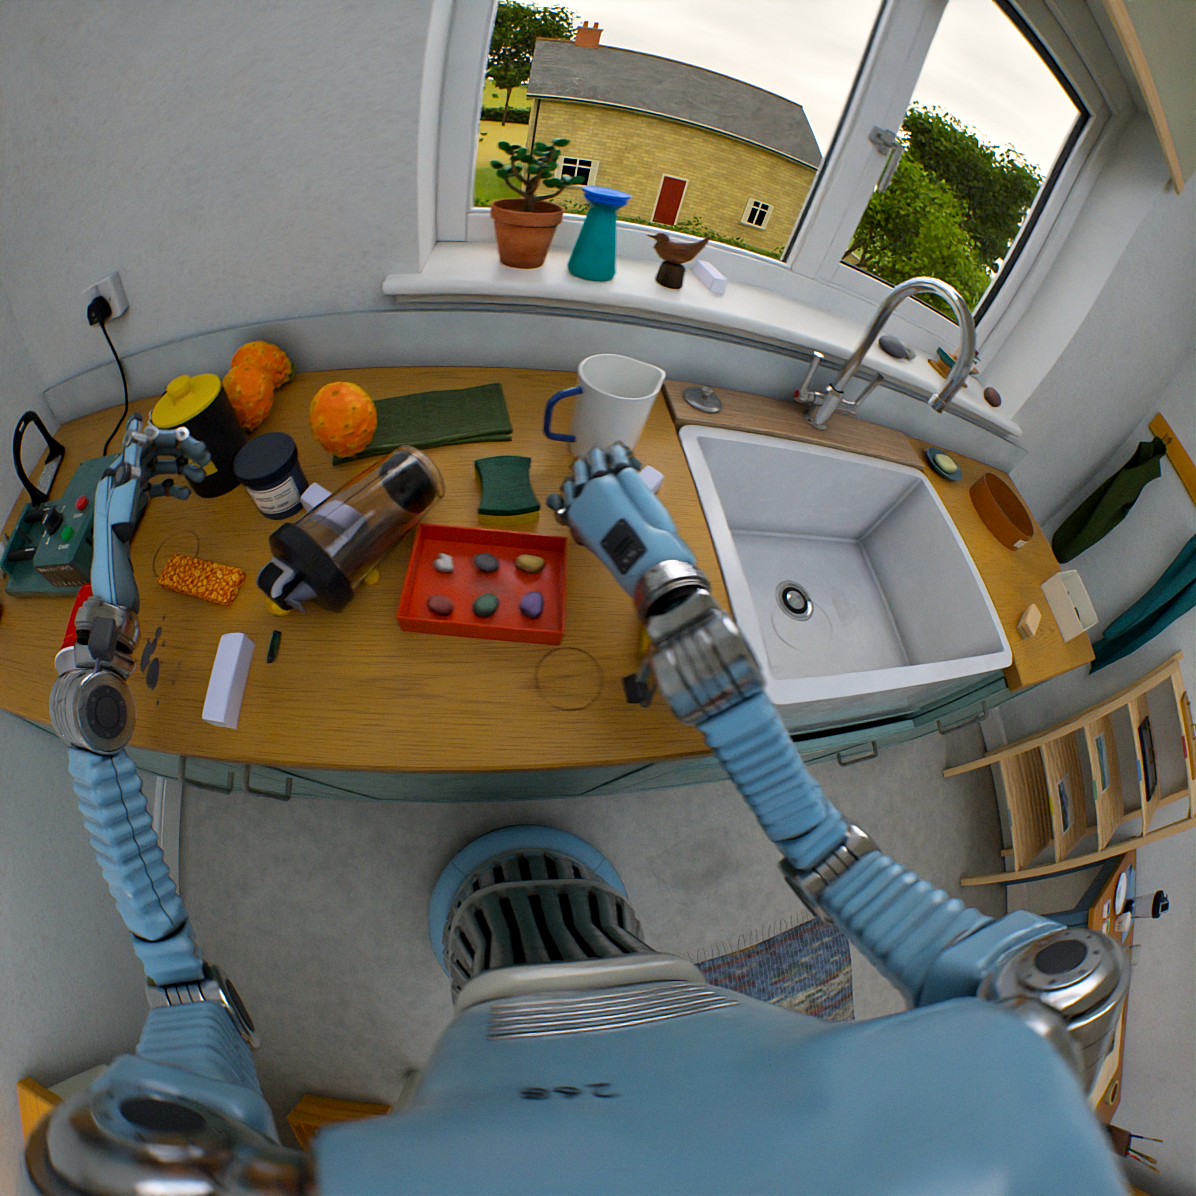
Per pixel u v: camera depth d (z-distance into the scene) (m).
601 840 1.148
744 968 0.985
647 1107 0.090
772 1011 0.168
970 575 0.632
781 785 0.323
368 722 0.377
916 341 0.773
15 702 0.268
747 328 0.608
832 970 0.981
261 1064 0.599
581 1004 0.223
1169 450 0.460
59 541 0.297
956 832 1.250
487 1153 0.058
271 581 0.343
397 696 0.393
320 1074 0.644
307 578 0.343
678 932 1.037
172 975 0.181
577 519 0.409
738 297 0.643
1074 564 1.051
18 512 0.386
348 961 0.868
